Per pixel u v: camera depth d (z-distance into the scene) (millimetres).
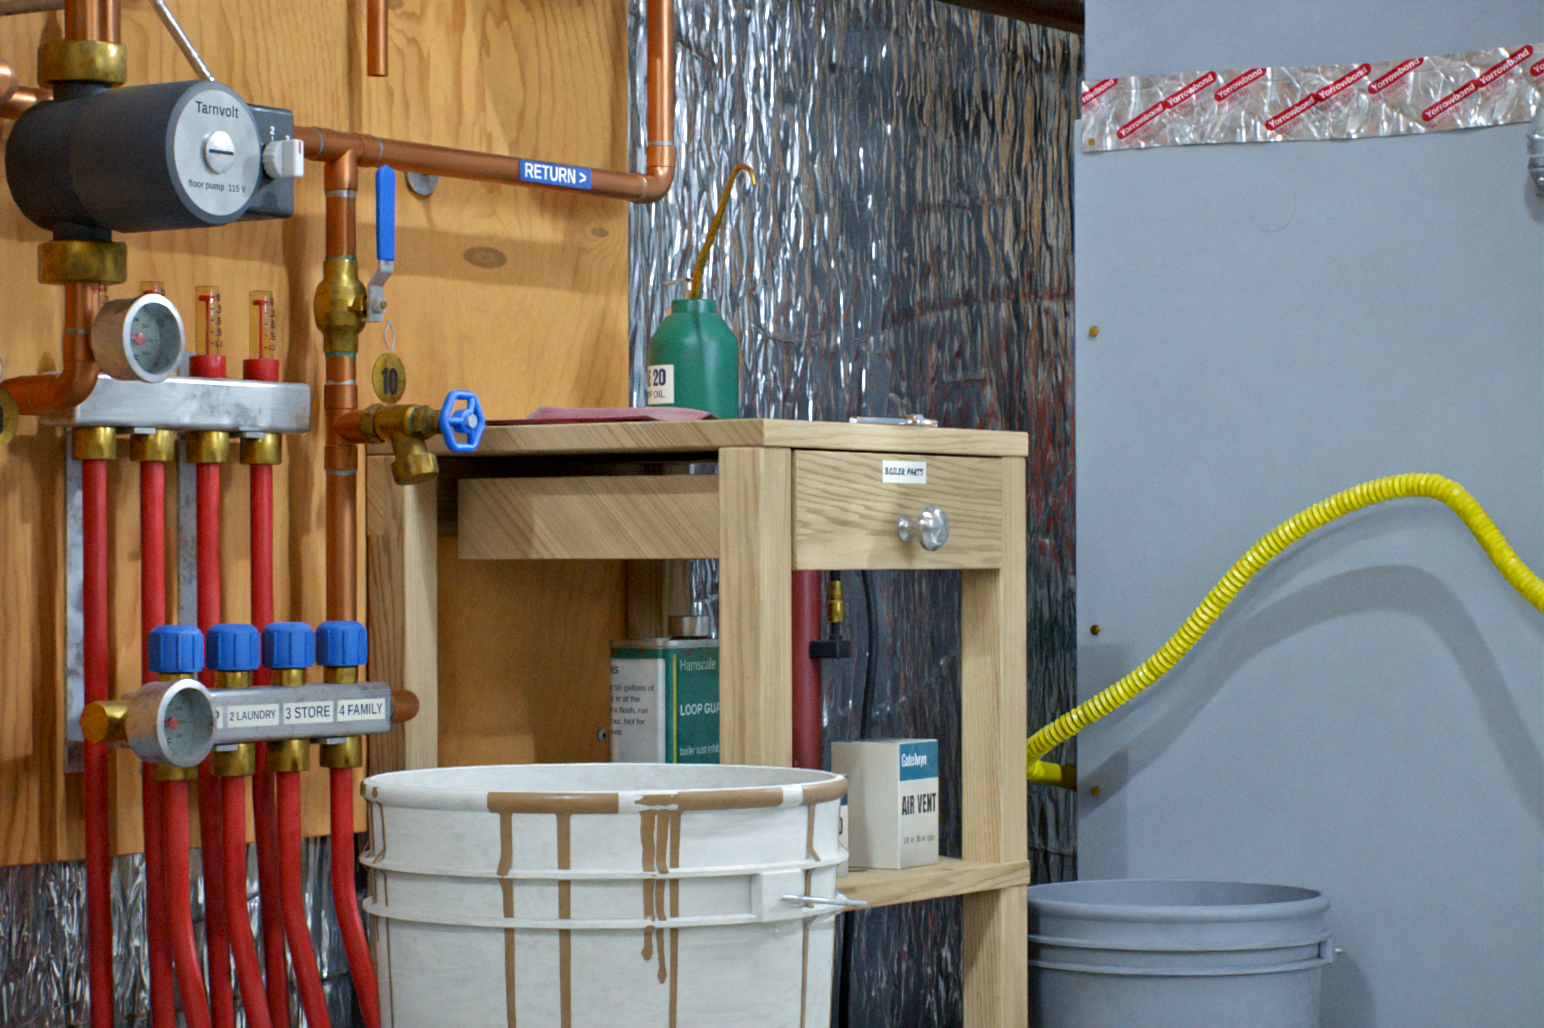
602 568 3003
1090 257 3224
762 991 2229
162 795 2499
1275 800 3119
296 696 2488
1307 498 3106
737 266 3206
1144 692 3191
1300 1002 2877
